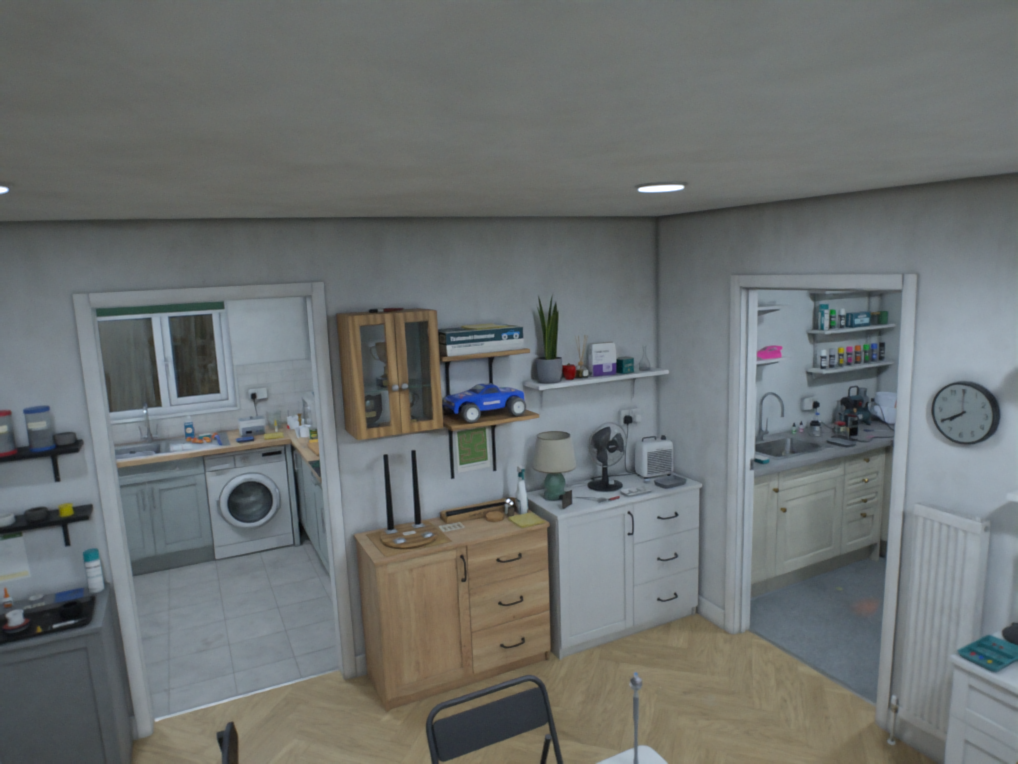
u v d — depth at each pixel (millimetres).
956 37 857
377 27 763
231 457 5188
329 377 3395
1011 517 2503
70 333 2885
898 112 1314
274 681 3648
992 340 2503
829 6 742
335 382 3425
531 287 3850
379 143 1459
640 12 747
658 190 2518
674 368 4176
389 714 3343
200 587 4801
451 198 2656
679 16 763
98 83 920
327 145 1455
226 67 881
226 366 5654
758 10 750
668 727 3167
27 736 2617
